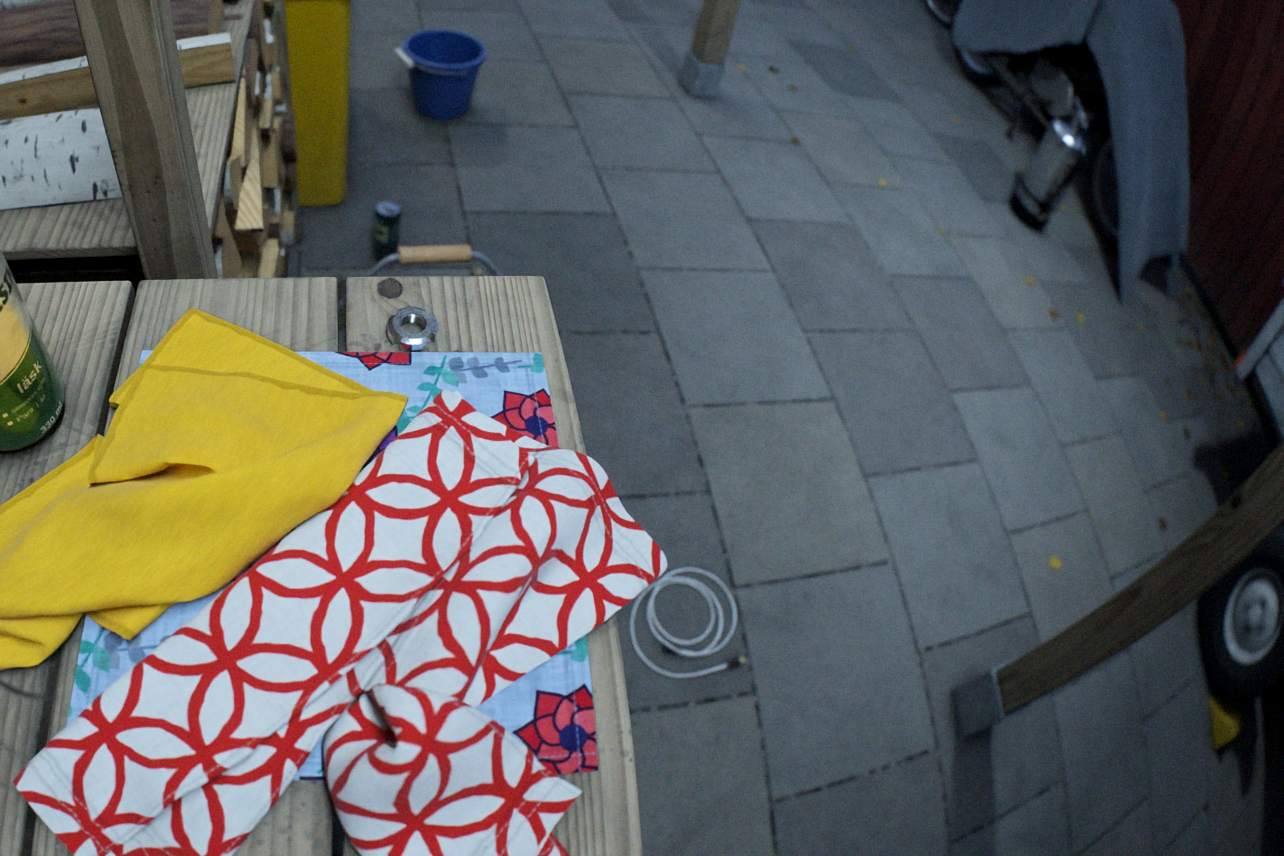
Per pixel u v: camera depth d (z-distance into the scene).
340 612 0.278
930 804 0.753
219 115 0.688
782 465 1.250
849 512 1.160
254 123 0.984
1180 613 0.737
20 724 0.265
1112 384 1.227
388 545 0.295
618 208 1.766
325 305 0.409
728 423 1.327
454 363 0.375
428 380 0.369
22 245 0.582
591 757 0.242
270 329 0.400
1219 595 0.615
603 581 0.286
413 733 0.214
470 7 2.563
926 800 0.761
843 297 1.524
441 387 0.366
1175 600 0.399
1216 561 0.330
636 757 0.942
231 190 0.731
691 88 2.106
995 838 0.653
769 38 2.446
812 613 1.045
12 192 0.607
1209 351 1.202
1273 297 0.856
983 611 0.958
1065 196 1.793
